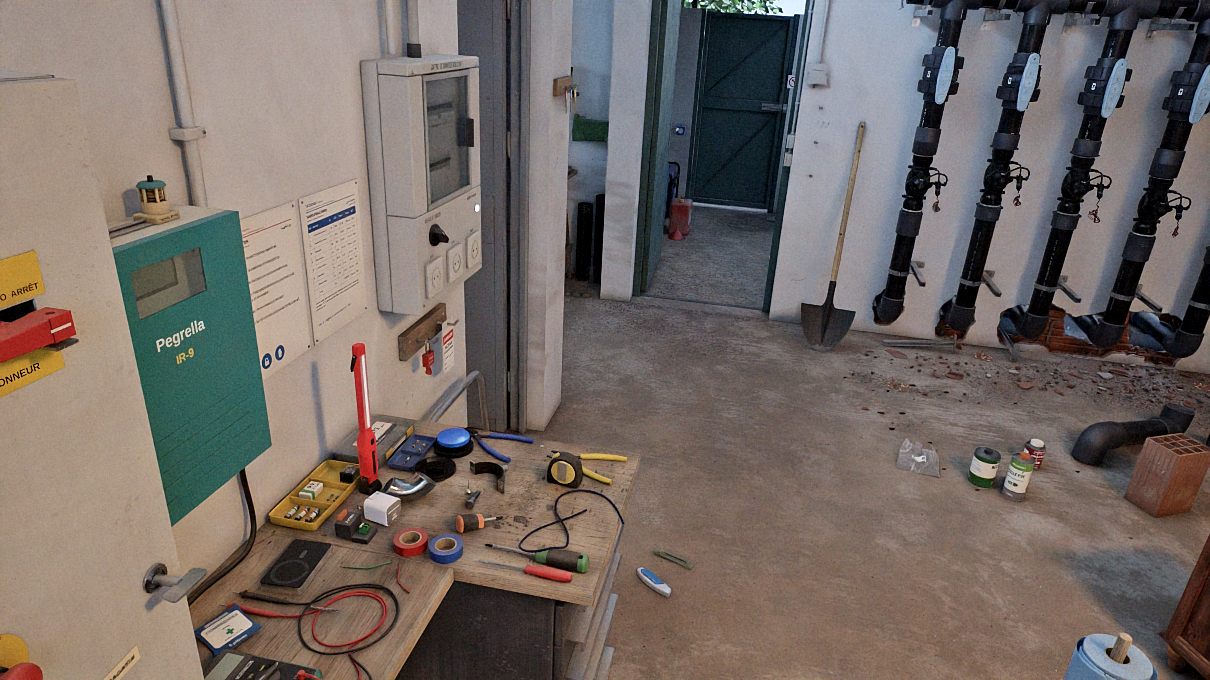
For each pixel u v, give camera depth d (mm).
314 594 1297
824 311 4584
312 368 1563
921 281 4344
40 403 670
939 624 2522
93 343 717
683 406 3842
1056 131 4282
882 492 3225
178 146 1132
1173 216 4324
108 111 1005
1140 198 4323
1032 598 2665
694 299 5321
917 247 4675
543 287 3260
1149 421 3677
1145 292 4506
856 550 2856
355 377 1471
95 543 750
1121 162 4274
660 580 2644
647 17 4495
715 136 7716
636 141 4780
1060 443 3705
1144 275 4472
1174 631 2351
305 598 1287
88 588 748
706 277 5792
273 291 1397
